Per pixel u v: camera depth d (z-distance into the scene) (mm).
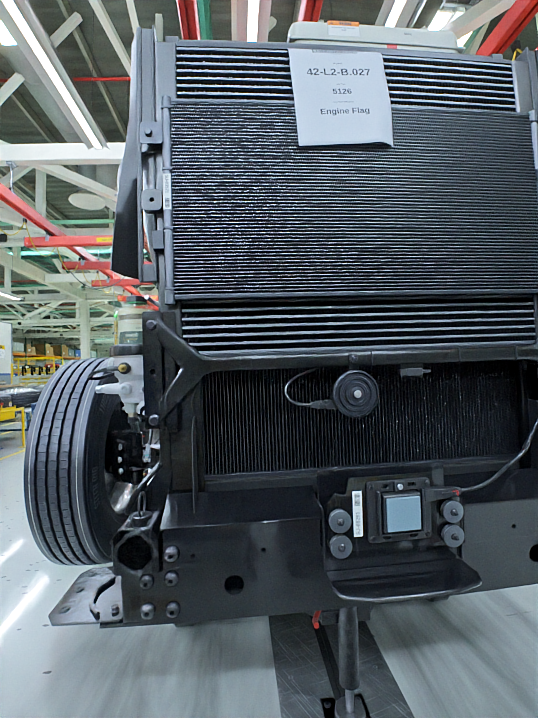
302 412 821
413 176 757
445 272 756
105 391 1054
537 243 778
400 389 835
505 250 769
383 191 753
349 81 754
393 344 769
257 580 650
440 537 662
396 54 791
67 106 4055
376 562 669
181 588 638
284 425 823
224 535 643
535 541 697
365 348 762
